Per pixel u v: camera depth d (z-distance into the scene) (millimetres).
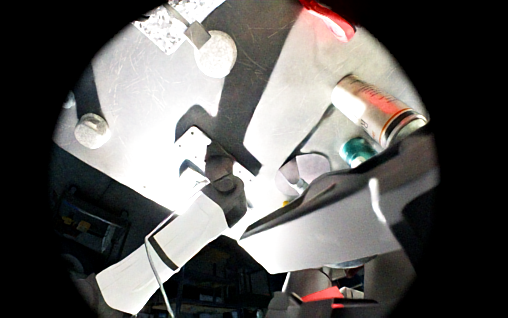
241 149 377
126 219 1810
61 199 1329
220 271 3558
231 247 2763
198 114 313
